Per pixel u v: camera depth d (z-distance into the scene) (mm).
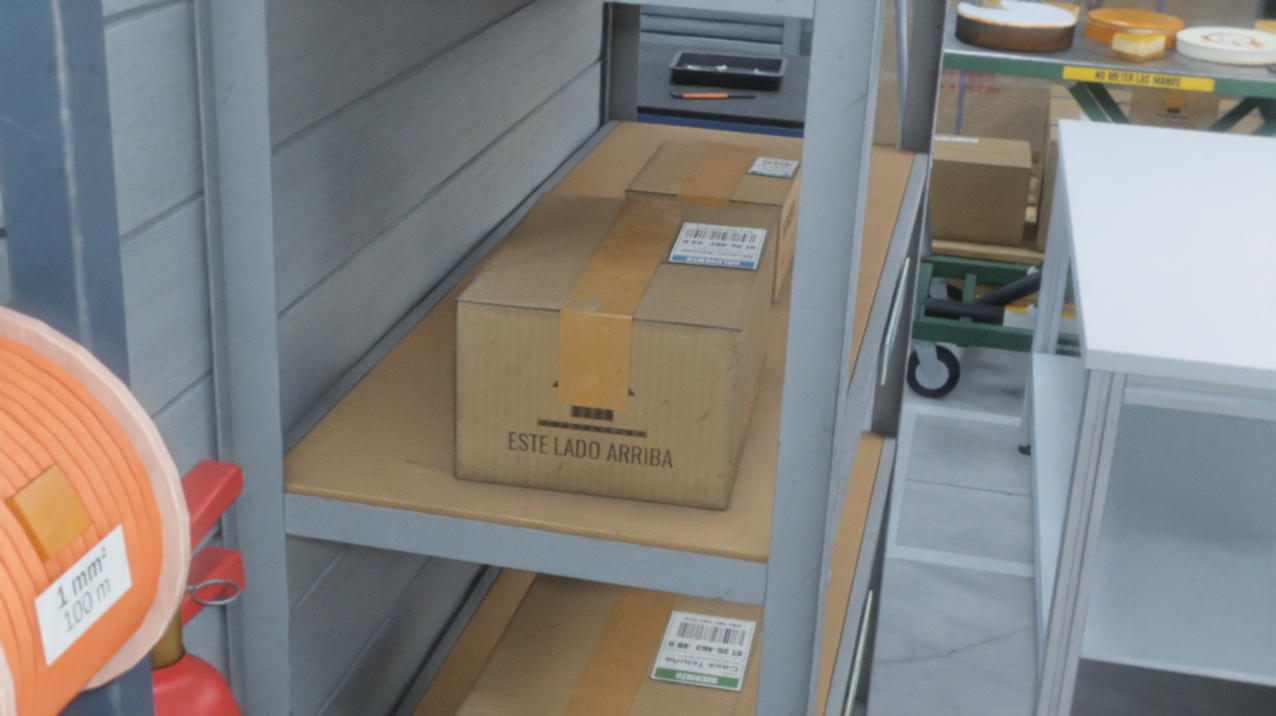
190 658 990
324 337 1368
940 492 3395
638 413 1174
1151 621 2490
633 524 1167
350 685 1535
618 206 1389
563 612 1520
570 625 1499
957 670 2778
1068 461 3001
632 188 1585
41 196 585
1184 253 2578
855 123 1013
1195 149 3187
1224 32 3679
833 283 1052
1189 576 2624
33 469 511
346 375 1391
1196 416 3217
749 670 1447
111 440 546
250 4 1072
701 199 1568
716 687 1417
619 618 1512
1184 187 2931
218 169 1118
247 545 1223
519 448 1200
